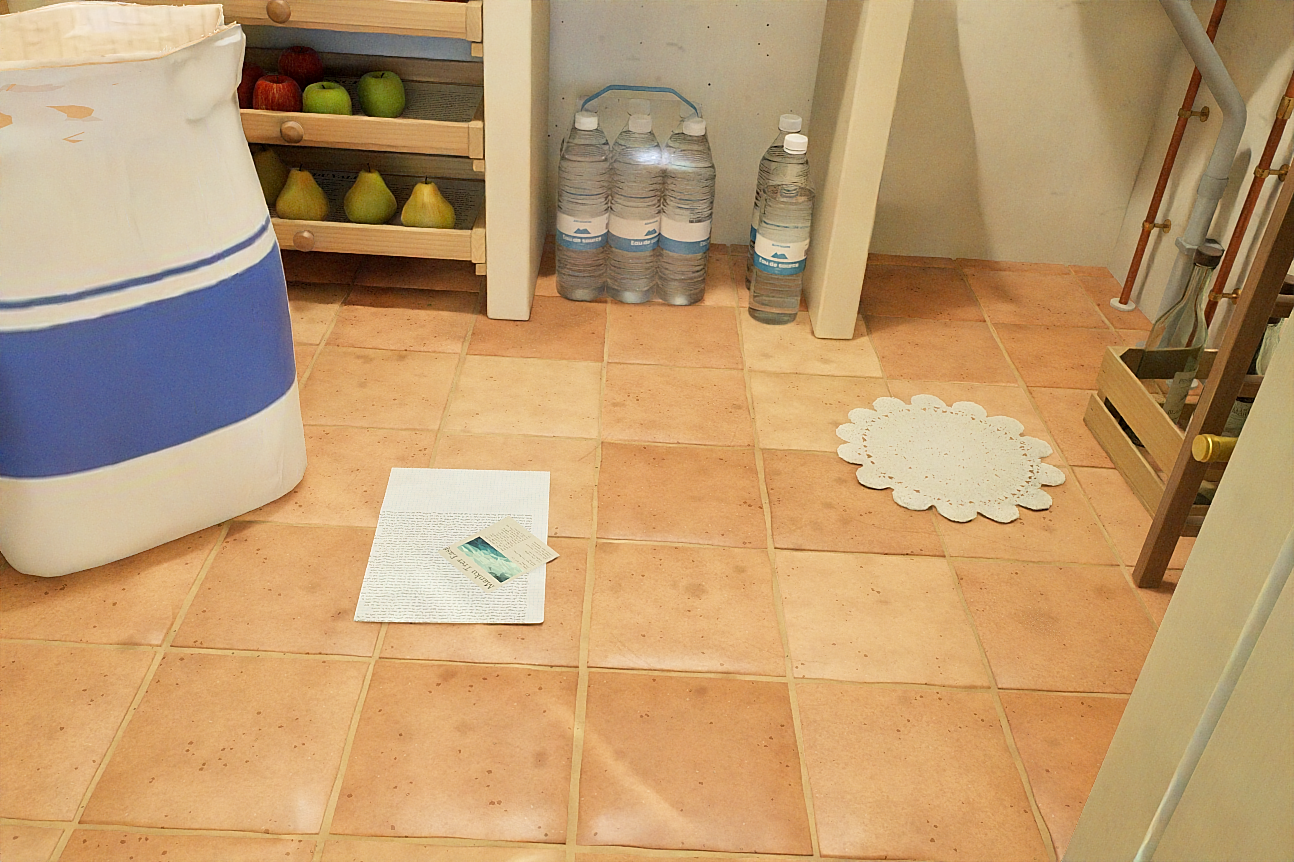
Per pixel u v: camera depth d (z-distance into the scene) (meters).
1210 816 0.564
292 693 1.148
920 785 1.100
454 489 1.455
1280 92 1.657
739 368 1.781
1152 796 0.654
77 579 1.272
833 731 1.151
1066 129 2.066
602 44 1.988
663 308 1.940
